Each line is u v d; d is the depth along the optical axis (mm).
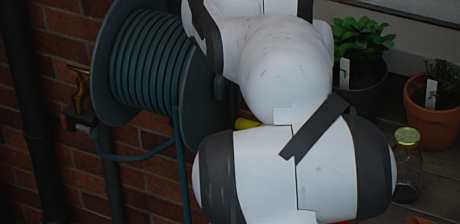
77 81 2452
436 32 2018
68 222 2889
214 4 1417
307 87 1129
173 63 1984
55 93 2660
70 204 2934
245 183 1097
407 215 1838
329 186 1093
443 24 2066
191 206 2674
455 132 1931
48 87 2659
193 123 1997
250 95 1149
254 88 1142
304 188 1093
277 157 1096
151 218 2789
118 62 2031
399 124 2021
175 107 1995
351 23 1935
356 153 1096
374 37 1940
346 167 1094
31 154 2711
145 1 2117
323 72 1142
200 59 1949
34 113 2610
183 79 1917
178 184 2645
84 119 2477
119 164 2712
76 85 2600
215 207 1106
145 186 2716
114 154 2666
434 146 1940
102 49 2013
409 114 1928
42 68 2624
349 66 1938
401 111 2047
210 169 1104
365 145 1101
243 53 1204
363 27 1927
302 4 1434
